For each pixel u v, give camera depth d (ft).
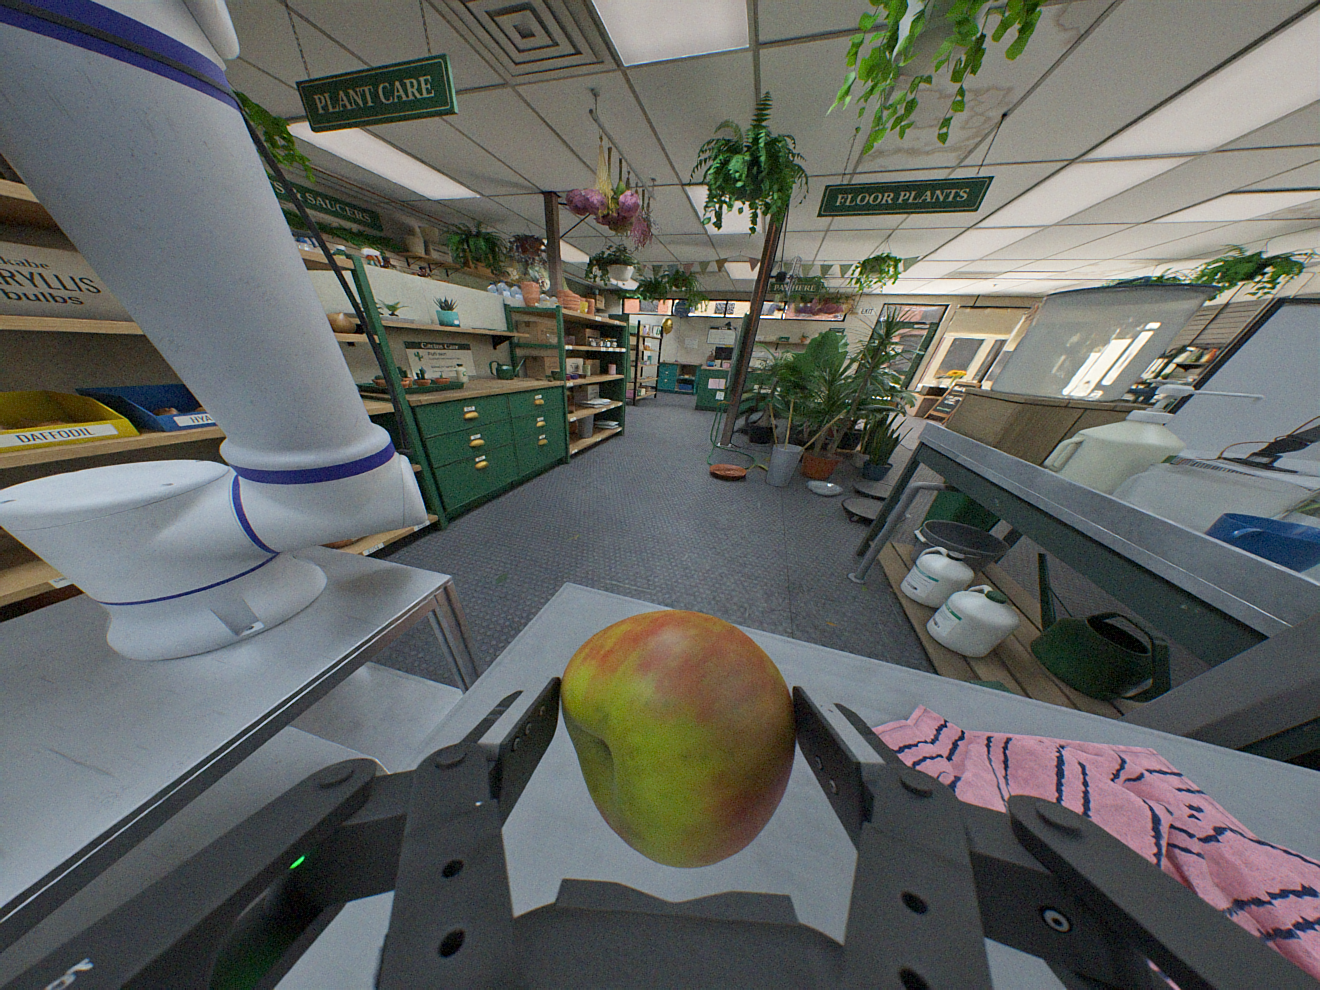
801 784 0.857
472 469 6.044
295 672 1.346
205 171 0.802
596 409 10.263
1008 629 3.143
